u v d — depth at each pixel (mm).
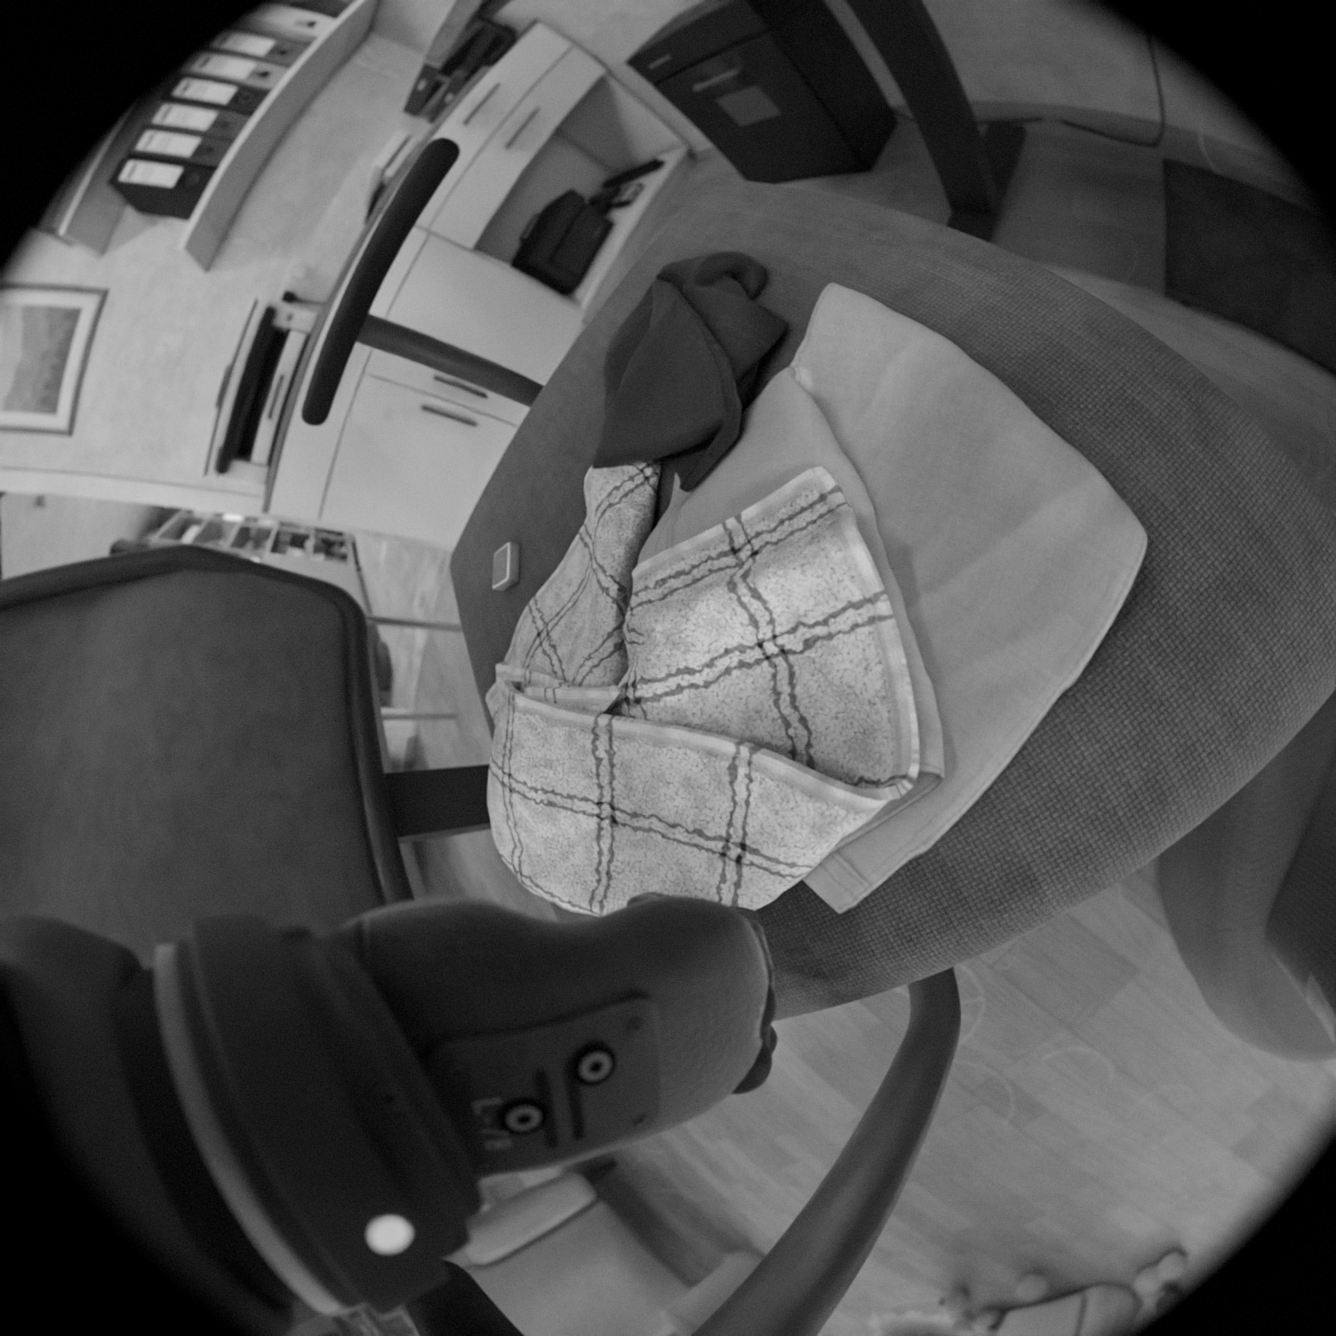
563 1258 539
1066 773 106
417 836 322
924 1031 151
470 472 1077
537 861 204
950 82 178
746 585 149
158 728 176
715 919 85
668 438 189
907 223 129
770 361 179
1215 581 73
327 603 343
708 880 165
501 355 940
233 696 232
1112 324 83
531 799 195
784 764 137
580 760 180
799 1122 591
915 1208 399
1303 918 95
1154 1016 276
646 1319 399
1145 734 89
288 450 713
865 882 144
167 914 128
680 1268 726
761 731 157
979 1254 275
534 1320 324
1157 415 80
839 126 436
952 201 401
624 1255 597
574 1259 546
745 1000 79
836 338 139
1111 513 86
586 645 205
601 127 742
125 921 105
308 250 636
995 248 108
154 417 573
